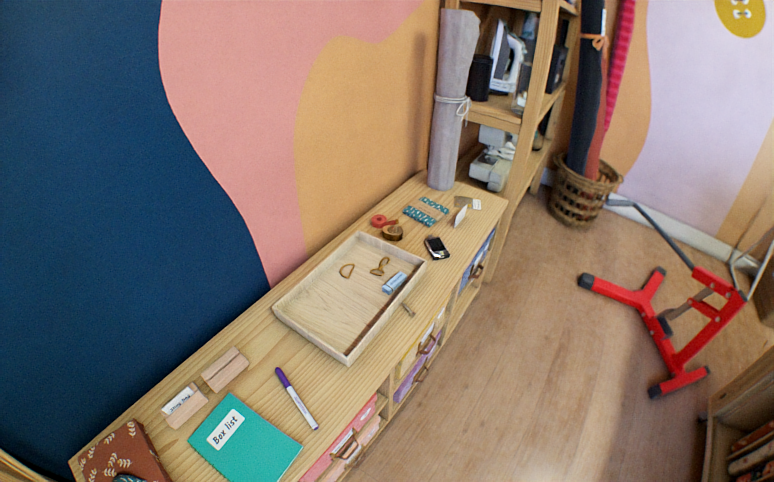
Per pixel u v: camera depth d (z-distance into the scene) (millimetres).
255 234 624
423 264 722
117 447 326
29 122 211
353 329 616
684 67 1142
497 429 839
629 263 1418
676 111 1282
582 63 1201
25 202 231
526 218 1710
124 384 421
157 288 456
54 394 287
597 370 972
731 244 1323
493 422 860
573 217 1710
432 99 1056
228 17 396
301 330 581
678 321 1096
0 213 200
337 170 778
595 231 1628
